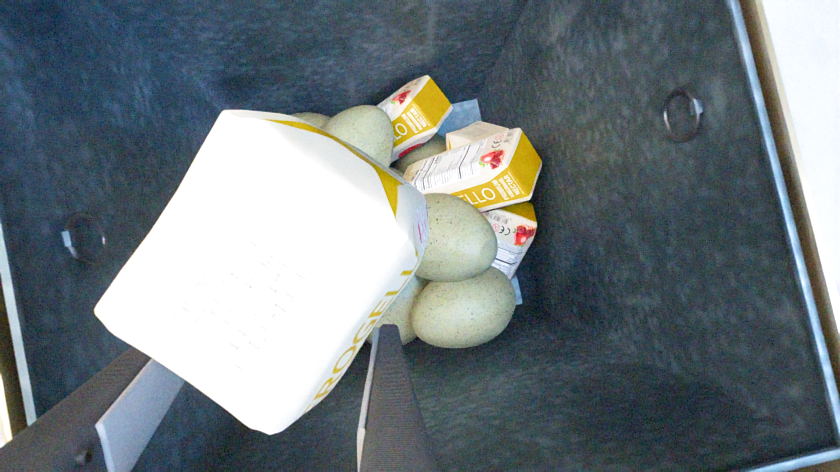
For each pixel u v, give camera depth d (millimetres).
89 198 250
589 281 379
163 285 85
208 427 305
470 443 272
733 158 230
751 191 224
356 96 469
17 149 215
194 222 85
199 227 85
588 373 326
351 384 395
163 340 85
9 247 196
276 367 86
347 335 88
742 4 213
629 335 342
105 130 273
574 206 378
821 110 547
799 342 216
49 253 219
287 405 86
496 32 416
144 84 319
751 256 231
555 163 393
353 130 383
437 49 421
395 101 428
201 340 85
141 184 293
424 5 361
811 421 218
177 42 342
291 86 427
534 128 416
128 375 97
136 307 85
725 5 218
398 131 436
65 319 220
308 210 83
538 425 276
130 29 317
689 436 237
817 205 541
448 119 528
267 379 86
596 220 353
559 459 241
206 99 398
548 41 366
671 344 300
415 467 77
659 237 291
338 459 285
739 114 222
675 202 272
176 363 85
